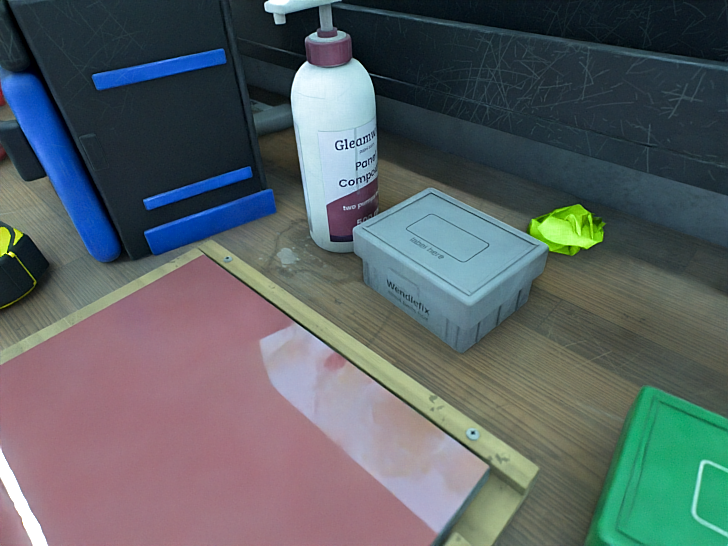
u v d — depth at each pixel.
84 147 0.381
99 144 0.386
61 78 0.354
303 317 0.368
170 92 0.399
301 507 0.254
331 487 0.261
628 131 0.342
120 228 0.437
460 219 0.390
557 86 0.360
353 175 0.402
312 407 0.301
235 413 0.300
